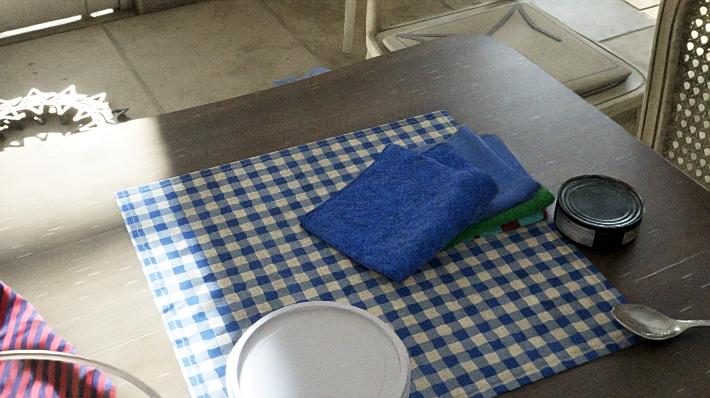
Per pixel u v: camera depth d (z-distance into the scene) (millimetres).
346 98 1094
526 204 893
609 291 834
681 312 814
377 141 1021
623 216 873
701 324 788
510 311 813
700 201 940
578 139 1027
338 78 1130
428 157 927
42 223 909
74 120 2338
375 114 1066
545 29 1792
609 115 1641
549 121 1056
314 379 574
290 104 1083
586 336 790
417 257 835
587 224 859
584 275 850
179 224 907
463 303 821
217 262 863
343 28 2806
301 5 2928
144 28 2801
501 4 1940
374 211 894
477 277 848
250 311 812
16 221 911
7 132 2354
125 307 817
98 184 959
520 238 892
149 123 1050
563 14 2884
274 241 887
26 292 832
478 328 797
